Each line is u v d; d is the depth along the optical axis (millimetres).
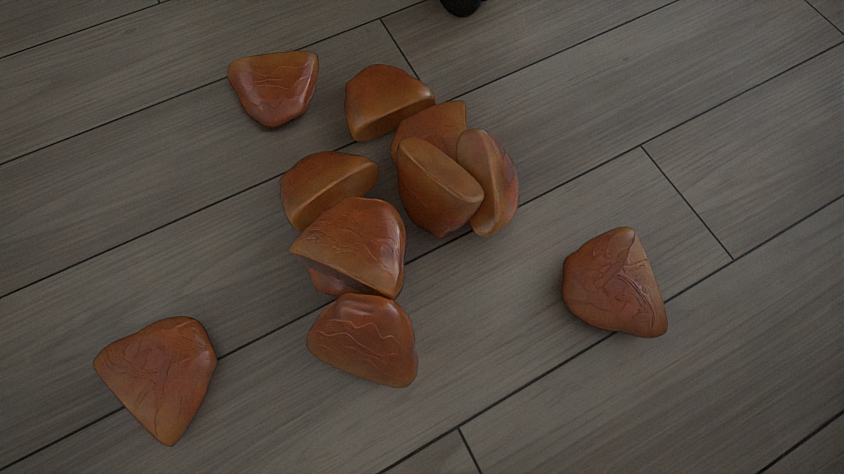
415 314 393
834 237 425
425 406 365
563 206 434
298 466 347
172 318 368
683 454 354
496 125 469
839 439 359
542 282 405
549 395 369
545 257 414
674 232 425
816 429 362
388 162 450
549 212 432
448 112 434
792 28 525
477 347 383
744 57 507
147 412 329
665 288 404
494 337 386
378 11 527
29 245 413
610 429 360
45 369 372
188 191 436
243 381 370
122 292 397
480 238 421
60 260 408
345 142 459
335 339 343
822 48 514
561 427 360
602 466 350
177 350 351
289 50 504
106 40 506
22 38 506
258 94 444
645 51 509
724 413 365
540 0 537
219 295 397
